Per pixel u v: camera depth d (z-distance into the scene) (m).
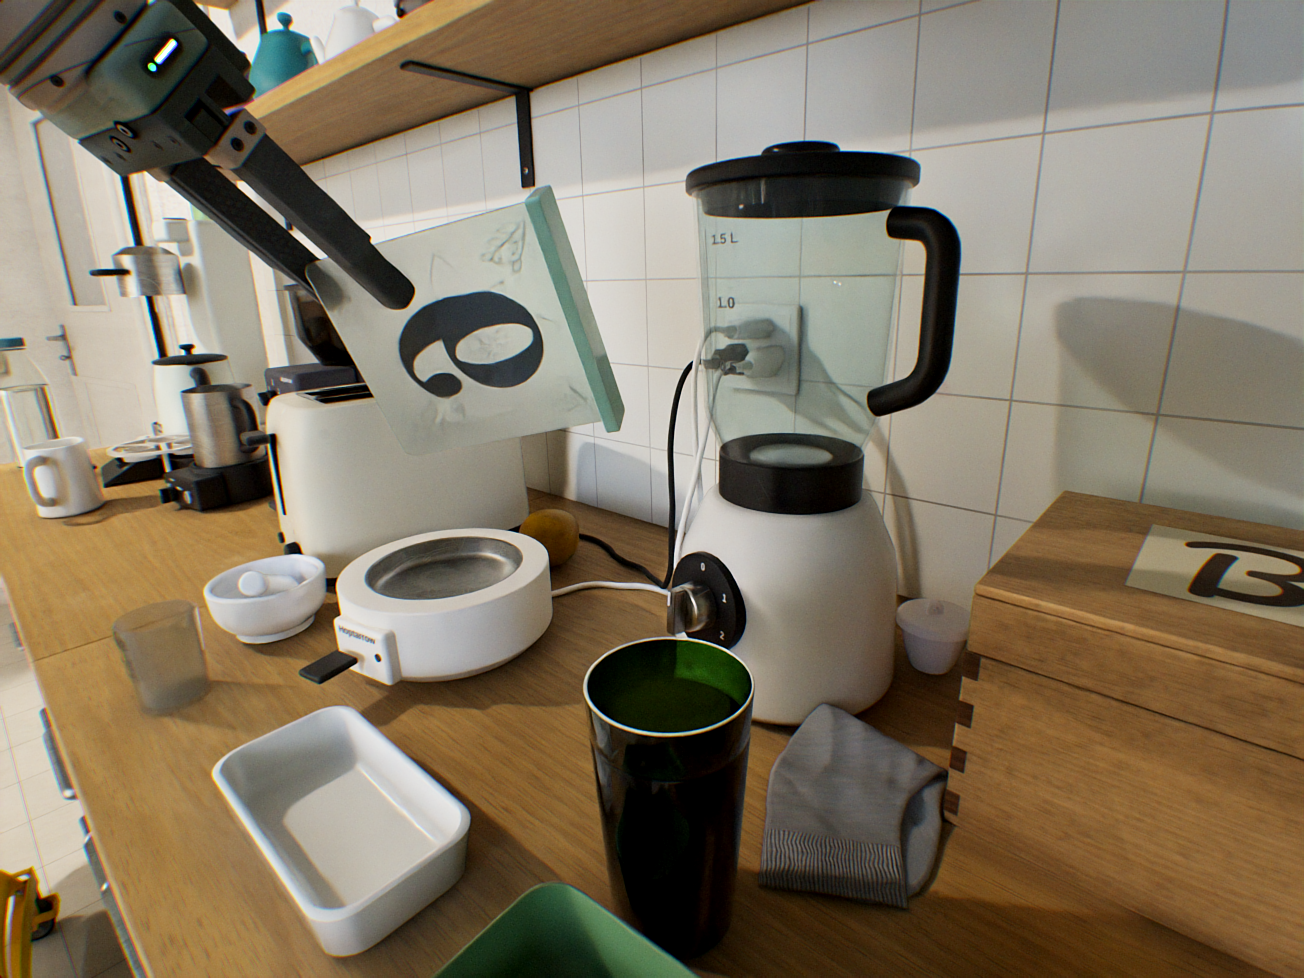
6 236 2.454
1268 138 0.403
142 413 2.302
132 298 2.123
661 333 0.768
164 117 0.237
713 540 0.457
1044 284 0.504
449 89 0.809
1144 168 0.448
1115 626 0.294
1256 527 0.396
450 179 0.965
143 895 0.336
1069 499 0.454
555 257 0.323
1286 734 0.260
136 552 0.790
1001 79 0.490
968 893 0.330
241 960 0.302
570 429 0.914
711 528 0.462
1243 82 0.404
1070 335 0.500
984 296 0.534
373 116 0.925
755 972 0.295
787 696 0.441
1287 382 0.424
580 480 0.925
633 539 0.801
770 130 0.622
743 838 0.368
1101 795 0.314
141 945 0.309
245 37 1.327
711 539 0.459
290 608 0.570
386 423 0.671
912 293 0.571
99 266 2.189
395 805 0.387
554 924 0.298
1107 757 0.309
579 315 0.340
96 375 2.468
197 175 0.302
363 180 1.128
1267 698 0.262
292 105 0.852
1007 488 0.556
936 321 0.357
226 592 0.605
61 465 0.904
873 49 0.545
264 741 0.404
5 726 1.871
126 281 1.210
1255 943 0.282
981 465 0.566
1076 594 0.320
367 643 0.492
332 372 0.847
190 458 1.132
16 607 0.654
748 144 0.640
